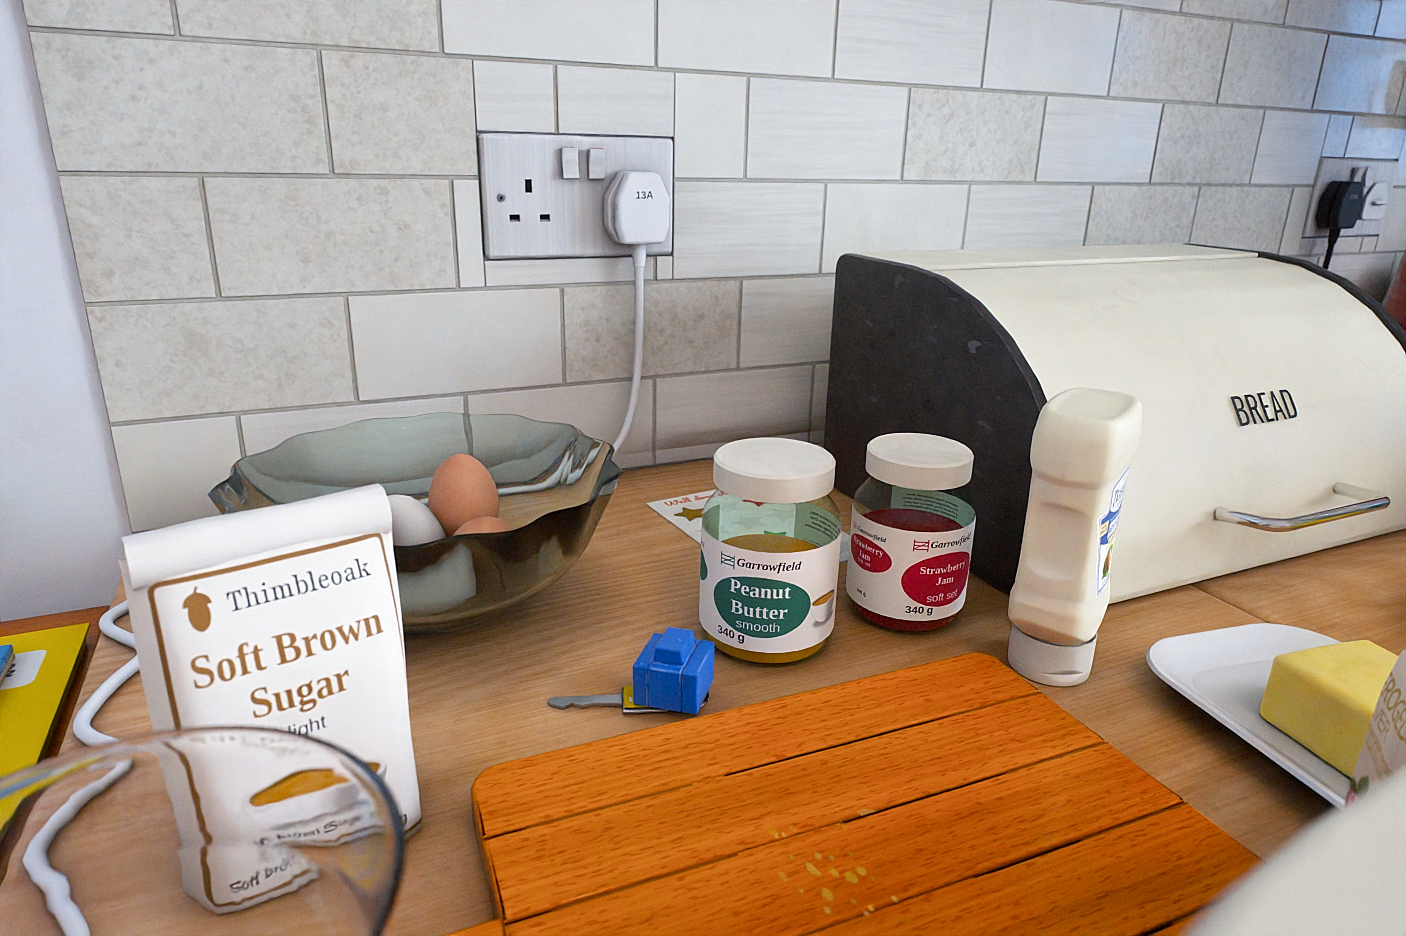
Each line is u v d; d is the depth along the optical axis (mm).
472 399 665
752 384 765
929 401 589
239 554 288
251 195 564
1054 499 411
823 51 698
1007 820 334
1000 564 545
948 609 491
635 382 698
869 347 644
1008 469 529
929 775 357
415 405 649
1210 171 918
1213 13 855
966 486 565
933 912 293
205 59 533
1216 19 860
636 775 353
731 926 286
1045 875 309
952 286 558
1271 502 571
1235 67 888
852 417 674
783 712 395
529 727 410
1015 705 405
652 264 693
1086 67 810
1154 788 353
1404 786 98
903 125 749
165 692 282
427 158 601
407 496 522
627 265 684
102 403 570
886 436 510
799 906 294
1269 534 576
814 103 708
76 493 579
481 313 648
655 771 356
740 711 395
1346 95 971
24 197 521
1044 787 352
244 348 590
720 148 687
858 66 714
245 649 288
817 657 472
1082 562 415
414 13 572
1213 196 932
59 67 505
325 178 580
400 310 624
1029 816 337
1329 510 537
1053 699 441
